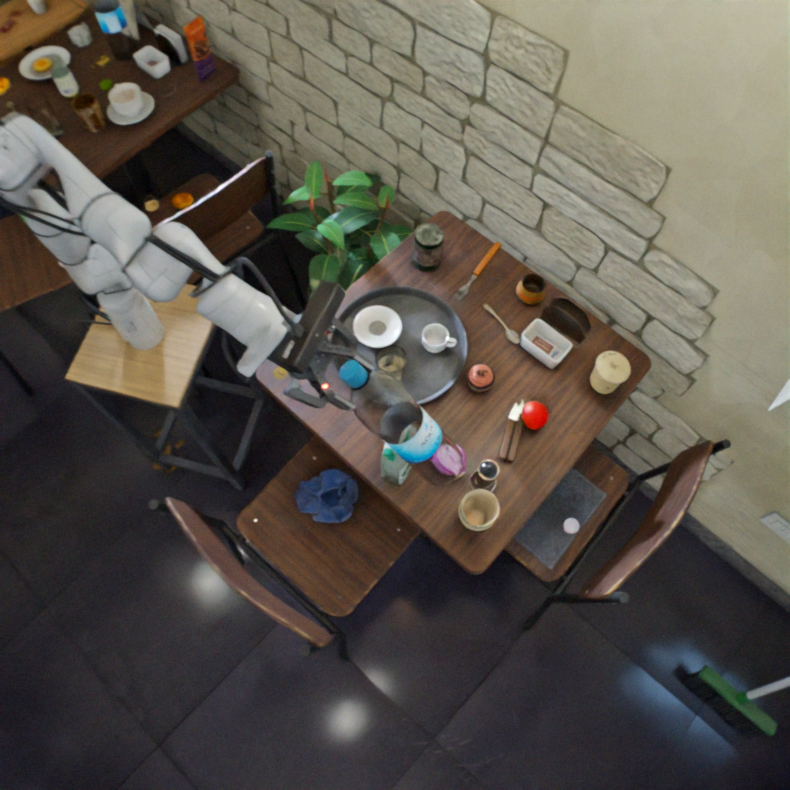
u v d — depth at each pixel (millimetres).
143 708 1820
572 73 1159
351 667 1889
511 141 1393
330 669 1885
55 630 1906
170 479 2125
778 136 956
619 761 1779
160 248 759
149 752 1768
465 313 1540
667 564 2030
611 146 1212
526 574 2015
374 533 1610
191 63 1924
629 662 1900
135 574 1989
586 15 1046
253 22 1755
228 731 1801
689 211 1196
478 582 2003
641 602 1979
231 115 2303
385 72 1531
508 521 1331
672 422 1721
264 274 2477
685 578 2011
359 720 1824
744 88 941
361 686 1866
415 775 1762
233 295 814
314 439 1713
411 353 1487
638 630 1942
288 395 888
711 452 1333
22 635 1895
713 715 1832
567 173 1349
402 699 1852
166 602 1955
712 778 1757
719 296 1293
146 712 1815
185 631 1920
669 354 1527
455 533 1319
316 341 779
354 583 1557
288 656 1898
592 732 1814
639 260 1394
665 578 2011
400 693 1859
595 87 1146
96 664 1868
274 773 1756
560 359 1437
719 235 1183
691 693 1860
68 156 811
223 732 1800
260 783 1744
